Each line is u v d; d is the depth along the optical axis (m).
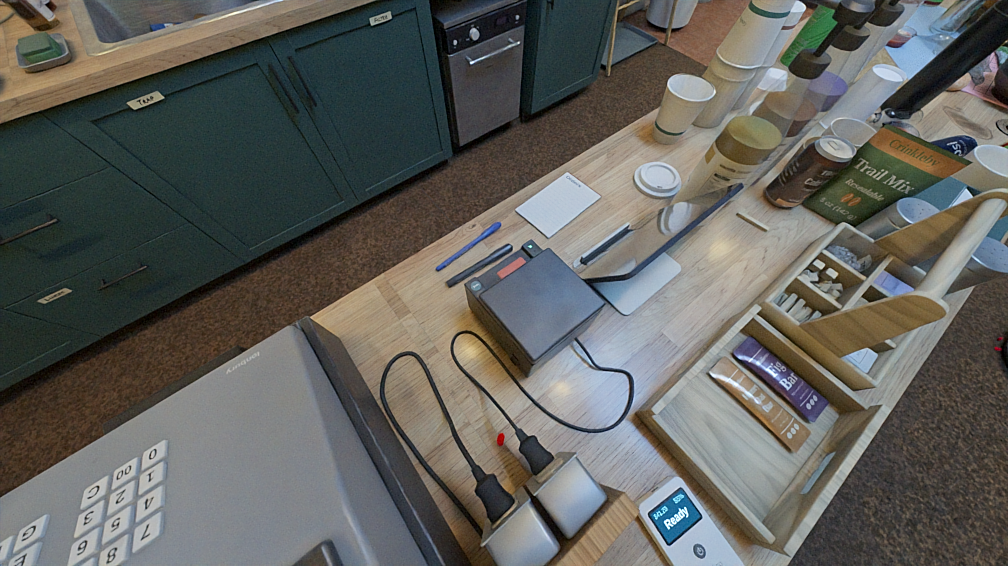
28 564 0.251
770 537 0.355
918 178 0.496
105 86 0.859
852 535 1.125
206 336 1.460
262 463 0.273
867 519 1.146
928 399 1.334
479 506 0.401
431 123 1.616
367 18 1.130
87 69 0.836
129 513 0.262
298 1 1.006
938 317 0.325
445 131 1.696
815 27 0.760
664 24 2.613
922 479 1.203
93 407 1.320
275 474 0.264
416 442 0.434
